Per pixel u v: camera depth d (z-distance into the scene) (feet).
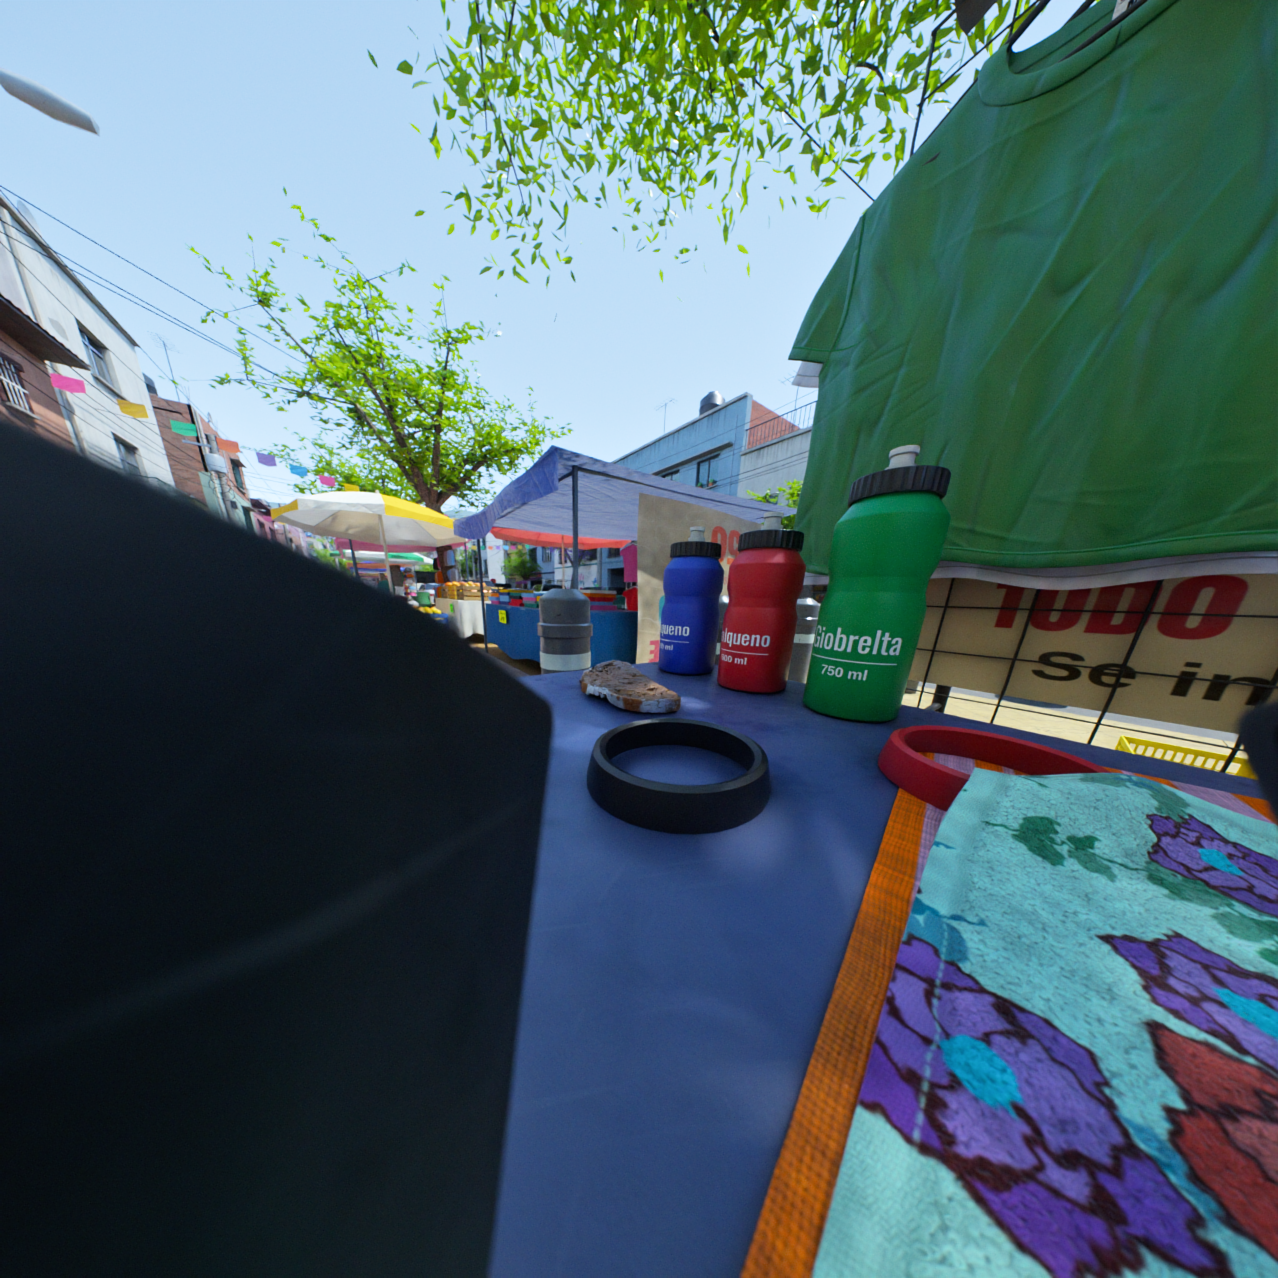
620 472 6.773
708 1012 0.258
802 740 0.771
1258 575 1.274
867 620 0.829
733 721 0.879
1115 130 1.029
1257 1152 0.188
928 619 2.043
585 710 0.930
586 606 2.704
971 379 1.316
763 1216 0.170
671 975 0.282
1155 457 1.055
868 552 0.803
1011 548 1.316
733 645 1.138
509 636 10.858
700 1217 0.172
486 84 4.971
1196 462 1.004
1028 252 1.190
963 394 1.340
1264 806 0.551
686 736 0.713
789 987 0.276
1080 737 6.307
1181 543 1.034
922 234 1.408
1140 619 1.481
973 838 0.423
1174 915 0.334
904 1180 0.176
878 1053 0.225
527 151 5.127
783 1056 0.234
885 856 0.416
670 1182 0.182
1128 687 1.527
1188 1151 0.188
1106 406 1.097
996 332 1.256
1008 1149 0.187
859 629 0.841
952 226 1.331
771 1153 0.193
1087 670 1.609
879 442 1.577
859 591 0.836
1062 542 1.196
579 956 0.295
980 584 1.851
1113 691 1.538
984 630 1.862
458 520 10.981
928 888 0.358
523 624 9.738
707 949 0.304
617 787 0.478
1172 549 1.046
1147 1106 0.204
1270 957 0.296
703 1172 0.186
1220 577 1.331
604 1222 0.170
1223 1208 0.170
